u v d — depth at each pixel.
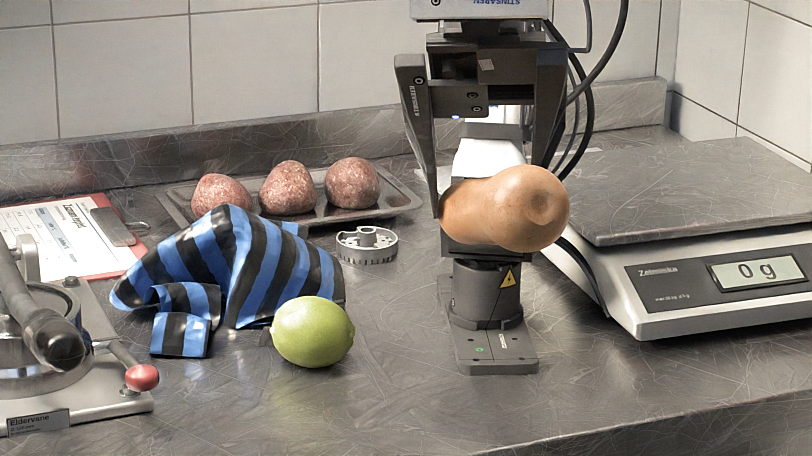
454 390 1.382
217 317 1.491
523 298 1.561
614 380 1.405
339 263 1.579
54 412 1.301
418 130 1.111
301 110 1.907
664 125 2.113
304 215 1.742
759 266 1.514
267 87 1.880
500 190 1.047
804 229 1.574
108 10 1.776
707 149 1.729
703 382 1.405
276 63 1.874
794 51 1.845
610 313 1.493
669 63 2.082
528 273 1.618
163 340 1.421
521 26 1.127
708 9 1.998
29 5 1.742
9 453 1.270
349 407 1.350
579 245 1.540
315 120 1.881
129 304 1.496
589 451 1.326
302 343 1.383
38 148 1.766
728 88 1.979
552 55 1.071
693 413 1.355
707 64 2.015
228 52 1.847
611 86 2.021
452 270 1.621
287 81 1.887
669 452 1.360
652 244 1.531
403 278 1.600
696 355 1.453
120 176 1.814
